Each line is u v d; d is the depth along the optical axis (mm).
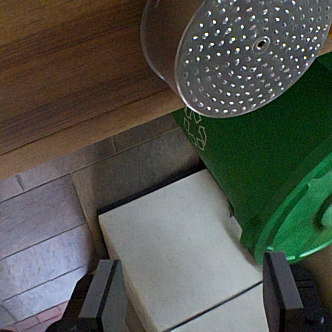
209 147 1347
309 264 2093
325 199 1198
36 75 431
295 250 1397
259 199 1153
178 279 2013
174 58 411
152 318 1913
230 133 1246
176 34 400
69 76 451
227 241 2113
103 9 412
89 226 2382
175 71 420
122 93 502
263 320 1880
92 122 513
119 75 481
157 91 525
